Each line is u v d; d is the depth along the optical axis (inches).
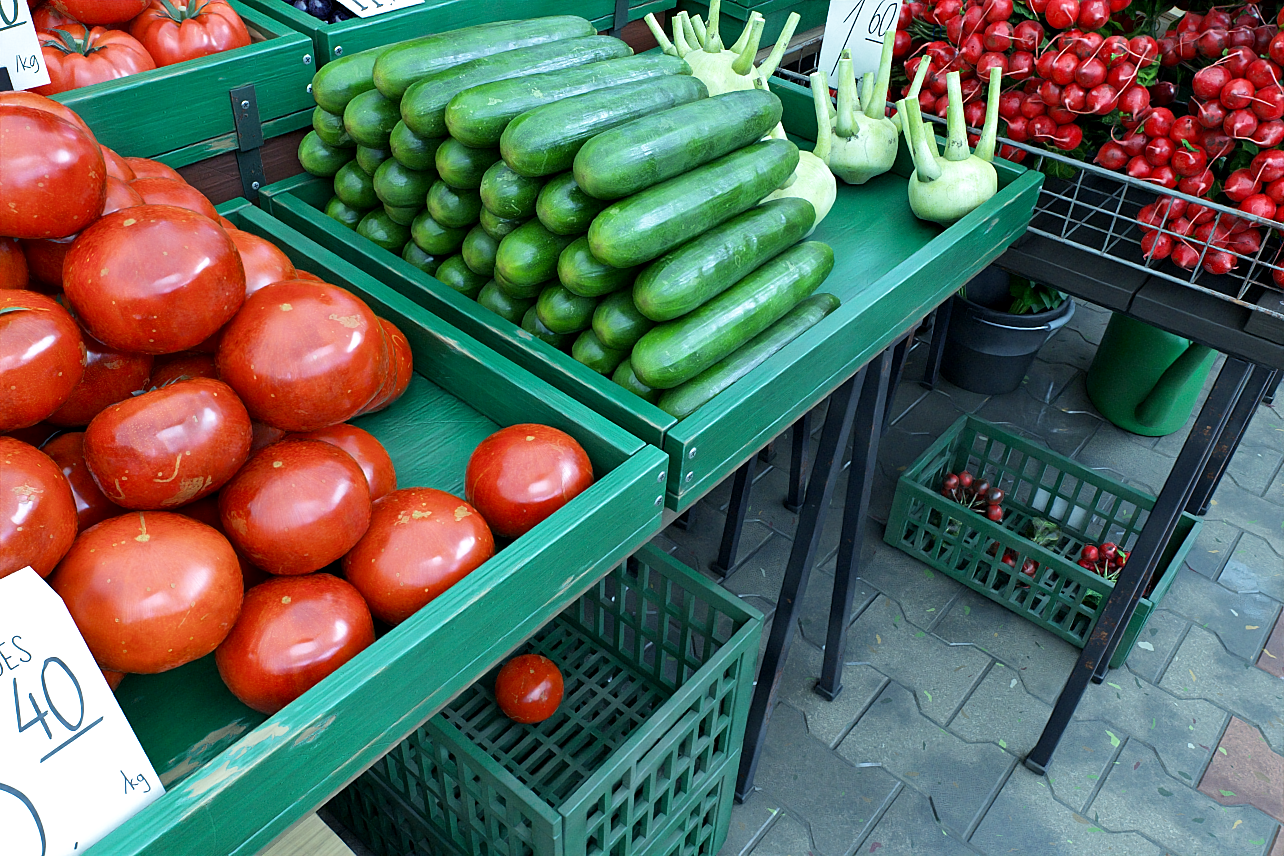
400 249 34.49
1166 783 54.97
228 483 20.96
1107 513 66.53
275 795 19.14
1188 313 40.10
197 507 22.45
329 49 34.75
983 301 85.08
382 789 43.41
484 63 29.36
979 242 36.87
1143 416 75.74
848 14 41.53
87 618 18.19
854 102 40.88
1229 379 41.99
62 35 31.12
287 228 32.53
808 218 31.75
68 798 16.99
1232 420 60.69
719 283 27.98
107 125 30.18
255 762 18.31
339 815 50.33
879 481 73.22
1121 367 77.49
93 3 31.04
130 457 18.98
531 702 44.40
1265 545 69.71
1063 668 60.72
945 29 45.49
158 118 31.26
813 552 44.29
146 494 19.36
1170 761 56.04
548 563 23.14
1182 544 60.86
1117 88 37.58
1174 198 38.64
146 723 20.93
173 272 19.50
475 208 30.63
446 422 28.78
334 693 19.48
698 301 27.45
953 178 37.59
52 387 18.60
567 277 27.61
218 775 18.04
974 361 80.01
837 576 51.05
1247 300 41.00
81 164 19.32
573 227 27.42
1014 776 54.90
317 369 20.80
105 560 18.53
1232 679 60.66
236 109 33.03
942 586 65.49
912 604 64.18
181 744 20.62
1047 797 54.01
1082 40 37.65
